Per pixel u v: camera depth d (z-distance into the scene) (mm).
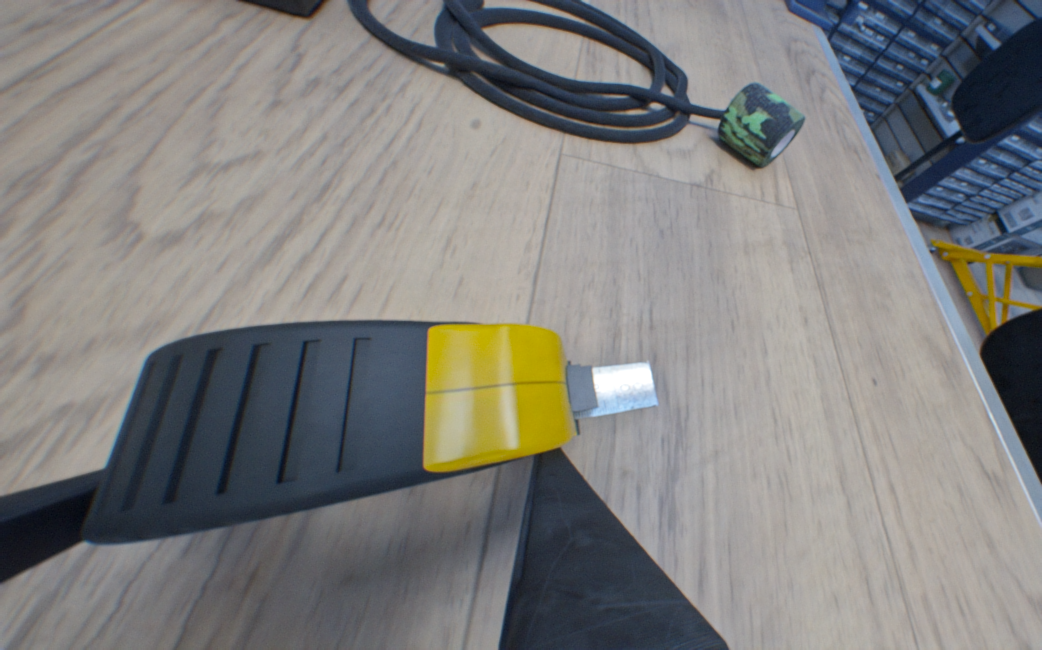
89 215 108
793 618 131
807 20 500
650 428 143
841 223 277
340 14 182
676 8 347
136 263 107
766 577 134
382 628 92
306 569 92
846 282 242
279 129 142
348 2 180
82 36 131
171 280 108
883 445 187
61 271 100
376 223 140
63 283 99
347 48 174
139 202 114
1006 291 1726
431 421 60
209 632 82
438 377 63
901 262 284
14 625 73
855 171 330
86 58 128
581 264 167
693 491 138
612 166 207
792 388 181
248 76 148
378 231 139
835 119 371
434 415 61
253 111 142
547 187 181
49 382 90
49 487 51
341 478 50
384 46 183
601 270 170
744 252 216
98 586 79
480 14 214
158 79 134
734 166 256
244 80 146
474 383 66
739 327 187
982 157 1446
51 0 132
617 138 214
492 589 103
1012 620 167
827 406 185
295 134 144
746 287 203
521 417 67
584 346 149
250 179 130
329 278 125
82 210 108
